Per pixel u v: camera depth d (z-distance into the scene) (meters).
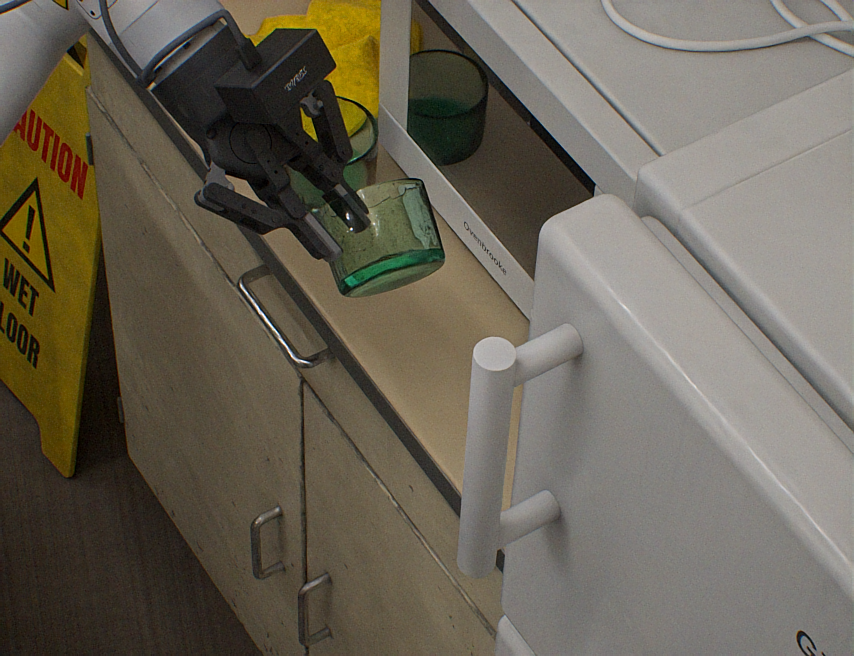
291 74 1.447
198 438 2.369
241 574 2.445
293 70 1.448
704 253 1.100
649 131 1.536
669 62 1.582
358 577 2.074
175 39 1.441
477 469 1.141
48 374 2.697
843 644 0.999
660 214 1.123
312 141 1.540
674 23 1.609
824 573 0.989
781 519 1.004
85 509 2.720
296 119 1.544
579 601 1.252
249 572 2.412
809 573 1.001
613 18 1.602
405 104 1.793
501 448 1.130
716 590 1.092
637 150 1.526
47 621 2.613
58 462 2.745
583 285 1.087
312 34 1.455
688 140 1.532
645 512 1.128
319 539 2.133
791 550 1.007
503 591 1.353
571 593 1.258
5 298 2.720
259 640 2.496
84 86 2.447
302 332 1.926
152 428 2.526
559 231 1.100
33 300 2.670
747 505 1.027
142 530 2.704
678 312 1.067
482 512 1.169
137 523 2.711
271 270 1.831
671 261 1.090
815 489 1.003
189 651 2.597
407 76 1.768
